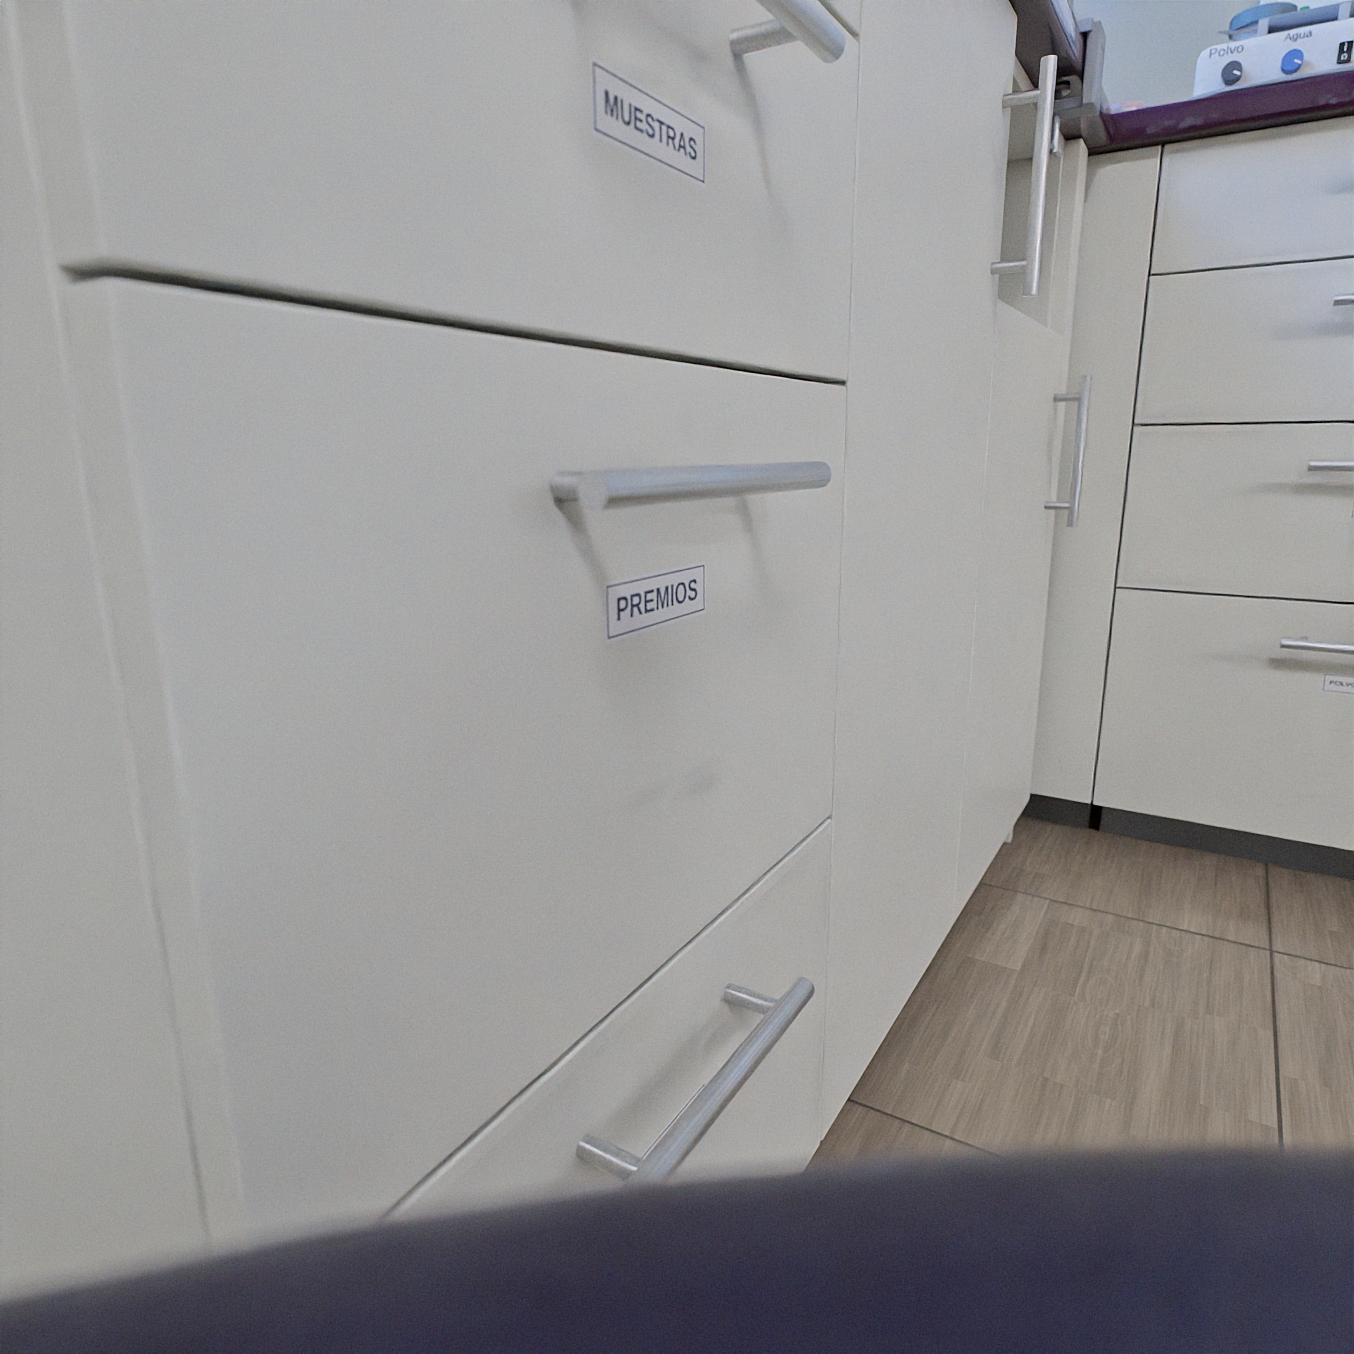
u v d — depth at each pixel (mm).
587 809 338
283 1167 238
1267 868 1164
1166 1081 775
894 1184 71
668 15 323
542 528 297
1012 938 1002
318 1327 58
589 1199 73
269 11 198
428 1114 283
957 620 780
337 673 234
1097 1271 61
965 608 799
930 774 763
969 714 862
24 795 241
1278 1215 67
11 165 183
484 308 263
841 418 504
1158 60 1476
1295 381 1009
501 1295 61
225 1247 73
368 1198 265
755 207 393
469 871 286
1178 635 1121
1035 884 1125
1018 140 968
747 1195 70
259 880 221
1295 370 1007
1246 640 1085
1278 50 1052
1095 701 1187
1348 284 969
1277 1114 736
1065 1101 752
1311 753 1074
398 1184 275
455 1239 66
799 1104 578
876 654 604
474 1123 303
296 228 210
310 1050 241
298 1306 60
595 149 297
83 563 200
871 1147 704
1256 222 998
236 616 208
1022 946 986
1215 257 1024
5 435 206
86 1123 265
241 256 199
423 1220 73
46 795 234
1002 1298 59
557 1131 346
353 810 244
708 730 413
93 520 196
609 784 348
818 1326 57
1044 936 1005
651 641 362
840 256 477
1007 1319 58
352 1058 254
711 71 351
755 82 381
